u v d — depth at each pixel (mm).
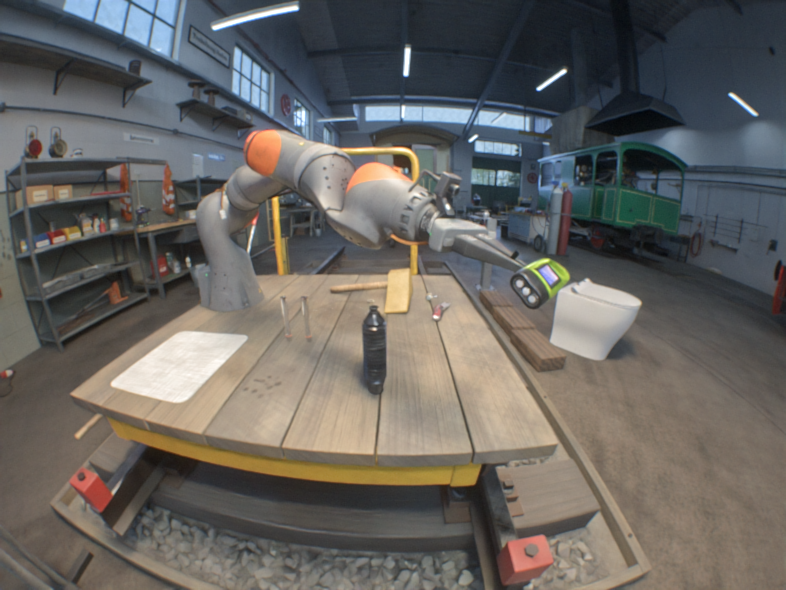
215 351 683
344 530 604
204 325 839
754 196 3430
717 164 4439
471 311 977
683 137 5448
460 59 8765
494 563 476
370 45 8159
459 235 380
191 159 3729
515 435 434
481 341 766
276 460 440
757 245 3573
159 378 542
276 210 1338
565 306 1707
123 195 2125
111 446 704
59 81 1137
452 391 561
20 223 1187
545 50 7436
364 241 502
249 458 443
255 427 447
